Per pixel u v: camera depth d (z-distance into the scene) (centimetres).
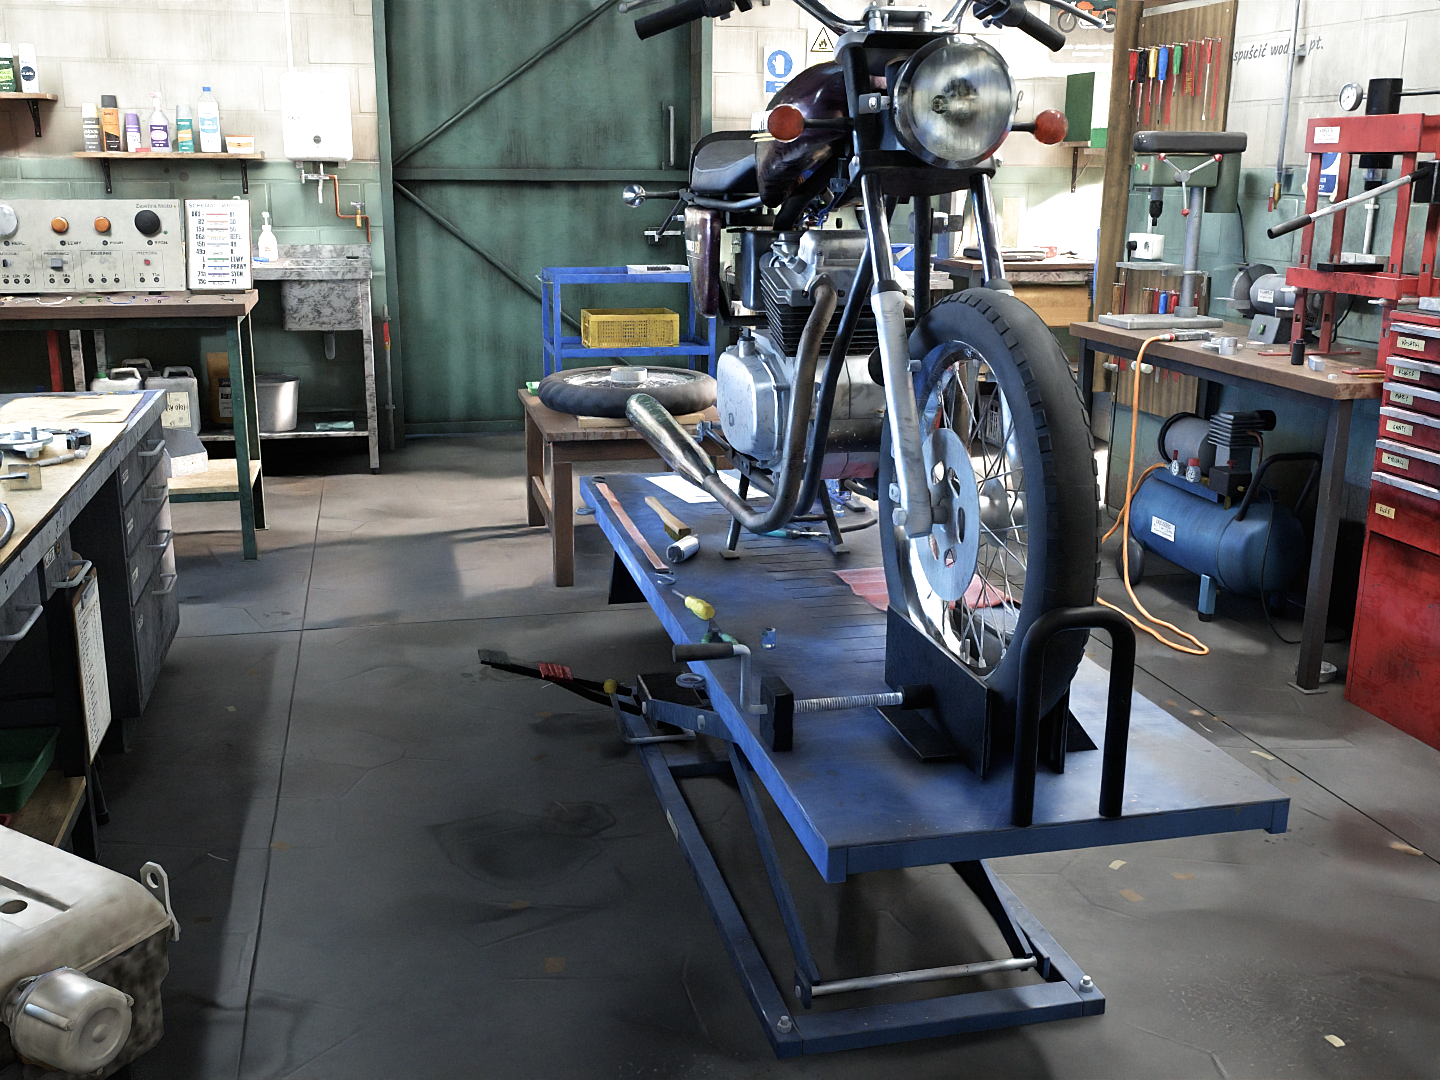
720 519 320.8
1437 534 322.1
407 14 646.7
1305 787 307.2
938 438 196.5
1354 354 394.1
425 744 326.3
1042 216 709.9
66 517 246.7
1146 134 442.5
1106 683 220.5
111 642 311.7
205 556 480.1
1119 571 458.0
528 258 686.3
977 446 679.7
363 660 381.0
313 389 649.3
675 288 705.4
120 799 297.0
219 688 360.0
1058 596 169.0
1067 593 168.9
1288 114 439.8
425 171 660.8
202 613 419.6
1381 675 344.6
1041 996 223.7
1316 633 359.4
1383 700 344.4
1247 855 276.6
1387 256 399.0
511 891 260.7
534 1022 221.0
